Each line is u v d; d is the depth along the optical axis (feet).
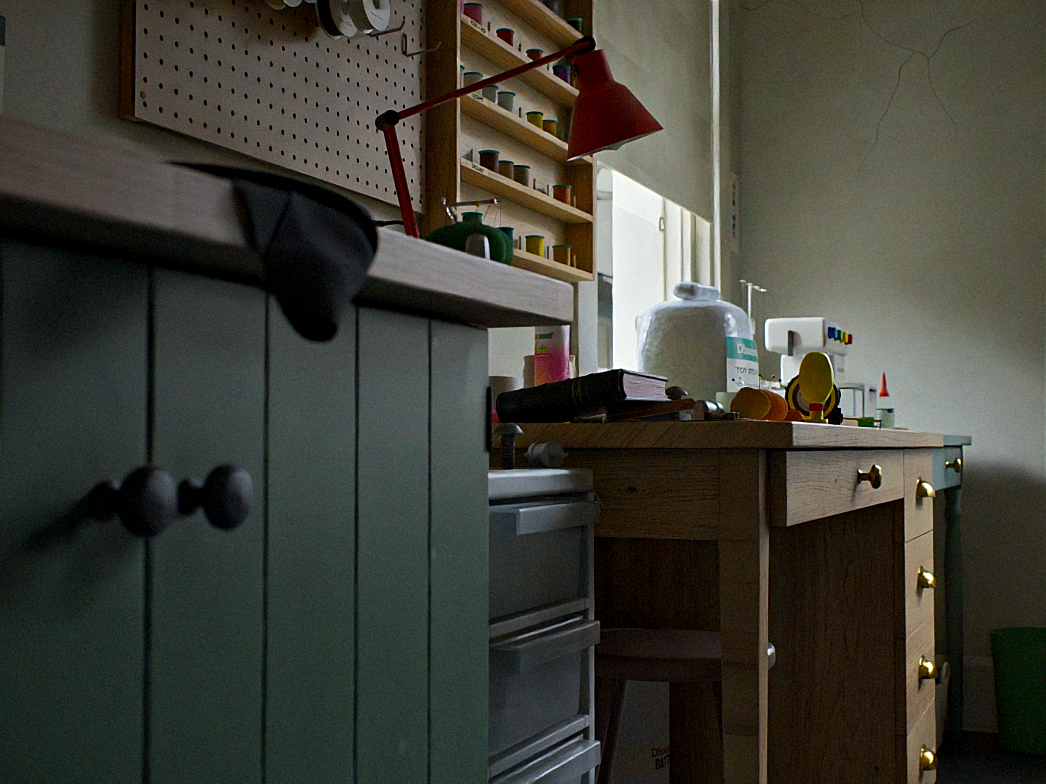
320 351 2.670
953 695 11.095
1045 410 11.321
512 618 4.197
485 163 7.027
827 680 7.738
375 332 2.871
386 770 2.884
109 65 4.558
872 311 11.912
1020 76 11.499
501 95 7.231
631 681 7.421
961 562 11.131
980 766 10.111
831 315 12.051
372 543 2.845
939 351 11.675
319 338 2.231
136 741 2.150
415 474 3.026
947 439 9.594
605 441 4.911
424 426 3.069
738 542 4.771
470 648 3.269
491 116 7.073
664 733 7.523
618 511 4.997
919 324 11.749
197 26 4.876
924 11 11.832
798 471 5.050
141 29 4.592
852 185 12.022
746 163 12.409
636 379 4.980
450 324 3.199
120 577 2.121
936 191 11.735
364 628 2.809
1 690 1.891
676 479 4.914
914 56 11.852
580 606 4.709
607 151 9.032
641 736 7.419
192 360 2.297
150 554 2.191
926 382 11.708
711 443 4.755
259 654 2.463
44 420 1.976
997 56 11.578
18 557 1.924
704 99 11.312
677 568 8.112
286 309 2.227
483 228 3.307
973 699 11.407
